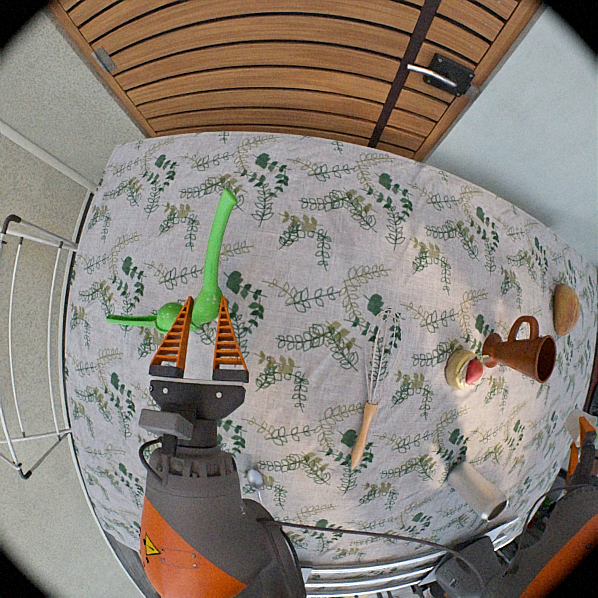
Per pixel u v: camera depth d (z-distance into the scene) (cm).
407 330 37.8
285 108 55.4
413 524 34.7
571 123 15.6
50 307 58.8
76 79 24.1
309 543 34.7
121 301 38.5
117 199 40.0
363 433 34.5
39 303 70.9
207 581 8.5
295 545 34.7
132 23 16.1
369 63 33.7
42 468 51.6
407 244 38.8
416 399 37.0
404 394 37.1
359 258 38.7
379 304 38.1
